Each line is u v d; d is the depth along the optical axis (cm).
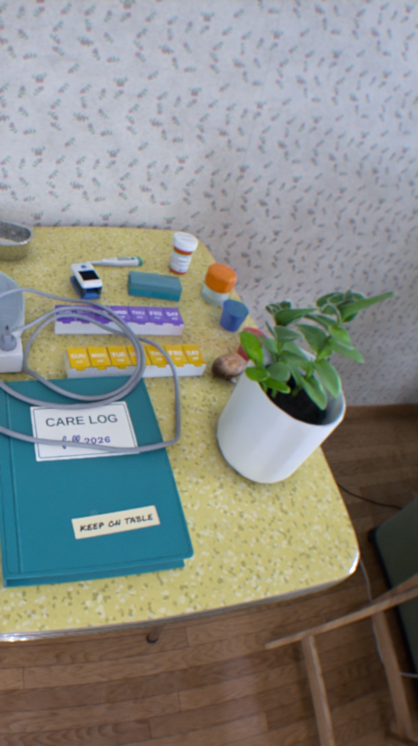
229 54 50.1
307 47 46.0
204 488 45.7
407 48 40.3
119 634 103.5
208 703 90.6
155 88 57.0
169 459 48.1
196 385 54.5
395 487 122.8
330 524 42.0
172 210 77.7
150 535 39.5
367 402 134.9
